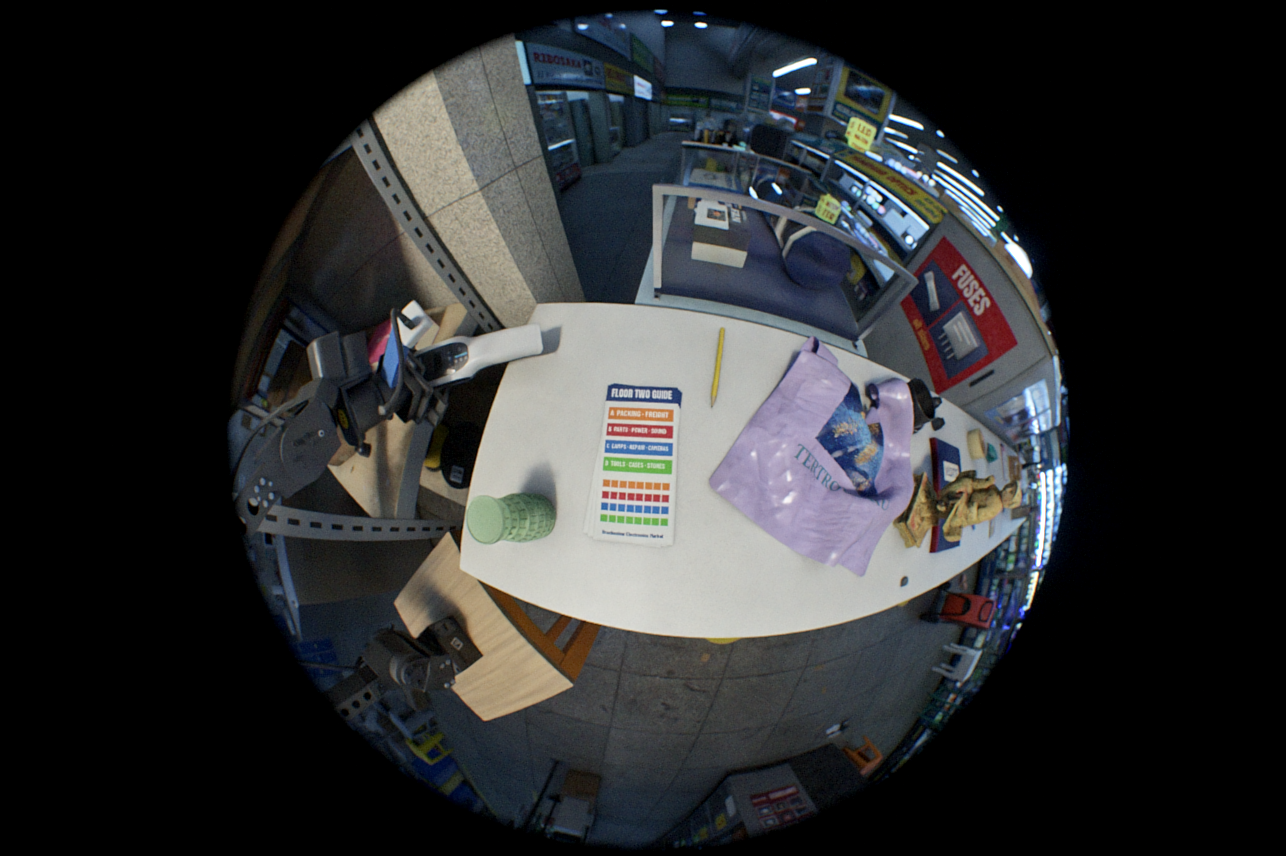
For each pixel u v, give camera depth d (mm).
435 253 217
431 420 253
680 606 247
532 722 697
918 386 239
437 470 701
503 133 116
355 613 330
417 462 286
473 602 268
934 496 215
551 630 611
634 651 944
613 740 677
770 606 239
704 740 658
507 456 309
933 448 277
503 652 241
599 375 342
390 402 154
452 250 247
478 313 373
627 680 876
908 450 253
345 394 106
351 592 324
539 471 302
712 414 320
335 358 85
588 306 386
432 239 197
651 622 241
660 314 374
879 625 819
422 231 171
